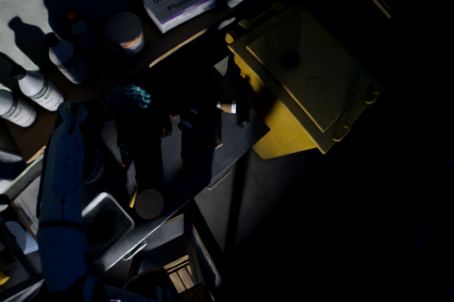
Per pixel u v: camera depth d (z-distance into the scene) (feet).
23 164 2.278
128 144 3.537
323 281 6.332
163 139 3.693
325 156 7.094
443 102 7.489
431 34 3.944
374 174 7.219
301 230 6.545
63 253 1.038
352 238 6.716
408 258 6.869
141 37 2.180
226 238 6.219
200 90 3.925
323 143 3.542
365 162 7.279
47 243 1.028
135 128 3.603
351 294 6.360
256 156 6.776
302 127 3.555
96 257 3.170
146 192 3.123
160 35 2.391
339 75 3.776
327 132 3.589
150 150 3.631
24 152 1.954
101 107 1.761
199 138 3.778
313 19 3.951
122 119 3.657
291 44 3.750
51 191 1.177
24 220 3.067
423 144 7.866
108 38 2.008
